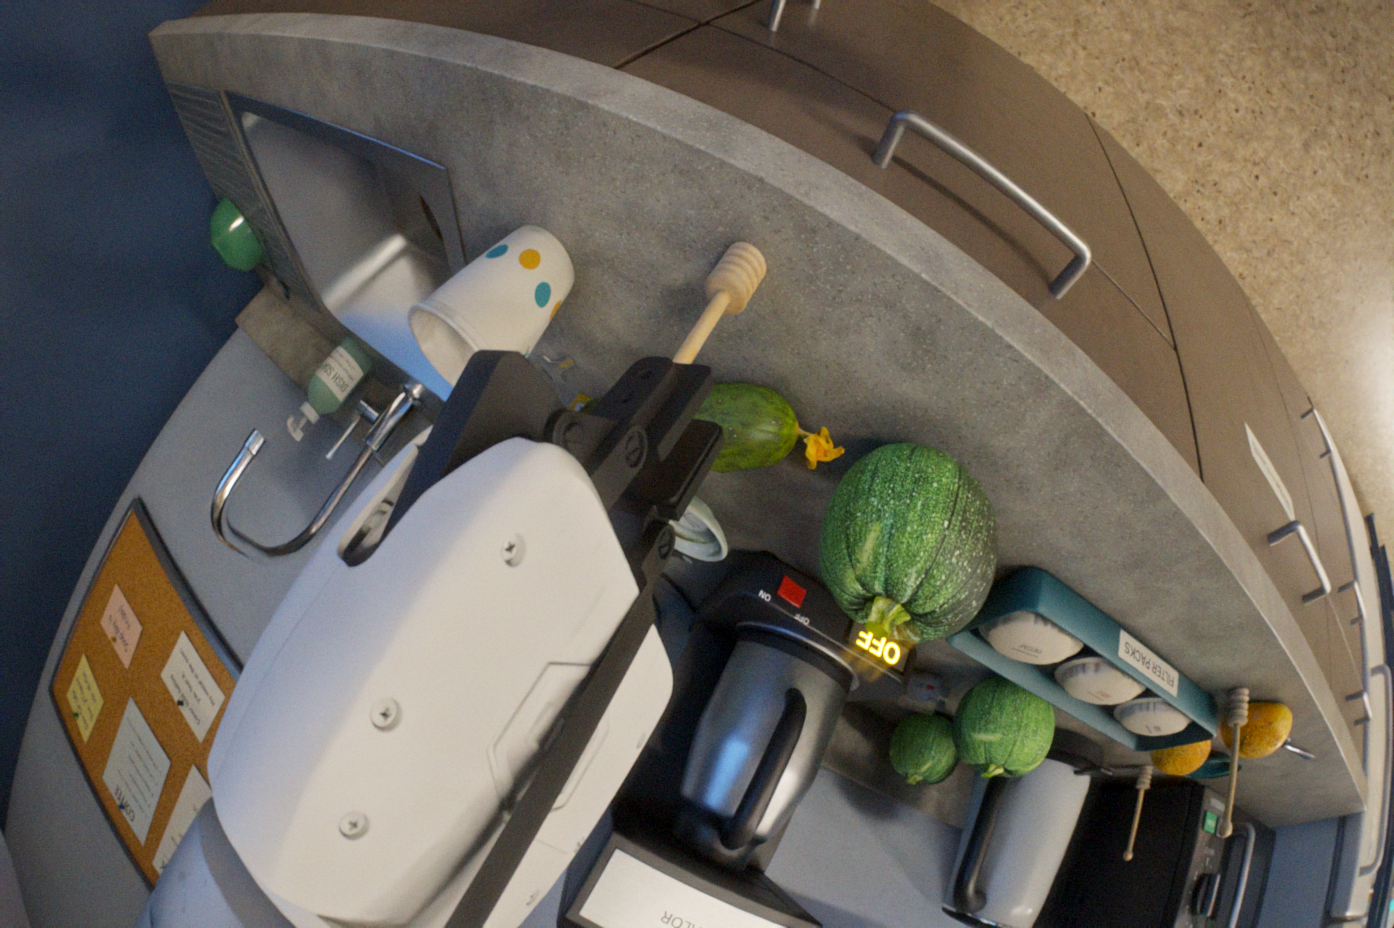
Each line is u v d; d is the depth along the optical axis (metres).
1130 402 0.177
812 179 0.187
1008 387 0.186
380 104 0.244
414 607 0.069
